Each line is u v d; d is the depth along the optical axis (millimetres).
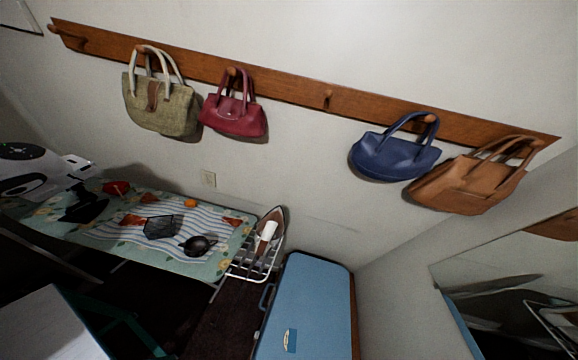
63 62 548
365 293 905
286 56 414
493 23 314
